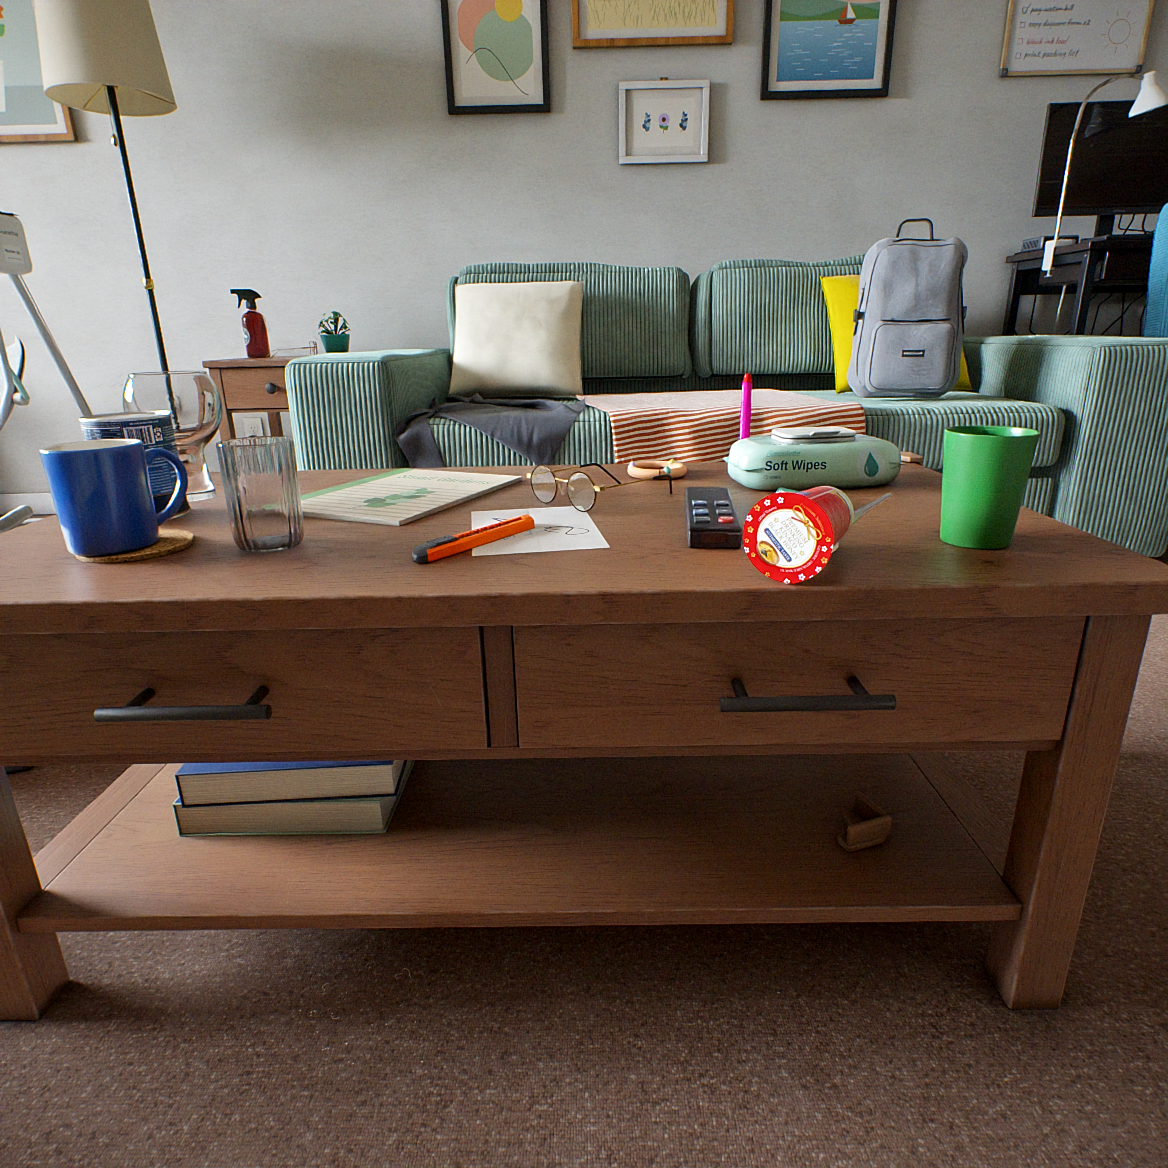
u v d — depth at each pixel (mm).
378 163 2548
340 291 2679
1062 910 690
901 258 1846
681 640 607
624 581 592
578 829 822
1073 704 623
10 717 633
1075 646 607
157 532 708
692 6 2389
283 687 623
